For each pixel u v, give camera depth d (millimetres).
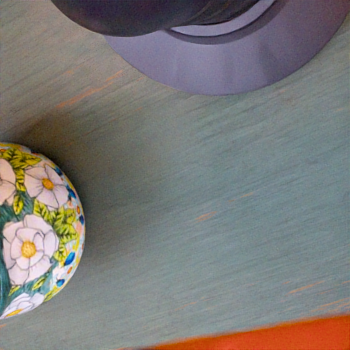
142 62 381
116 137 409
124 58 385
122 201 420
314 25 337
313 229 375
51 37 407
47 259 377
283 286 393
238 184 386
